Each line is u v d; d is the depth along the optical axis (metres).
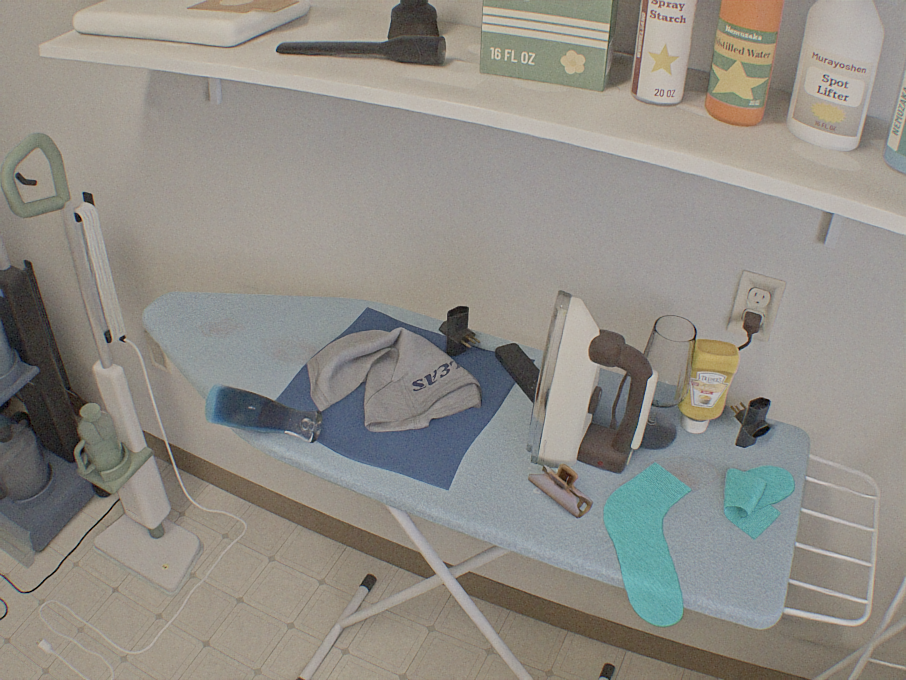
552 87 0.893
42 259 1.924
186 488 2.111
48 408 1.878
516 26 0.874
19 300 1.688
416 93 0.859
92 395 2.188
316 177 1.374
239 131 1.391
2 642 1.626
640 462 1.077
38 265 1.949
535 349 1.273
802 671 1.554
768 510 1.000
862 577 1.336
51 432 1.946
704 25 0.958
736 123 0.831
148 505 1.791
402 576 1.922
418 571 1.915
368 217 1.374
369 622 1.805
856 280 1.051
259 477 1.997
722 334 1.200
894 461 1.176
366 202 1.358
